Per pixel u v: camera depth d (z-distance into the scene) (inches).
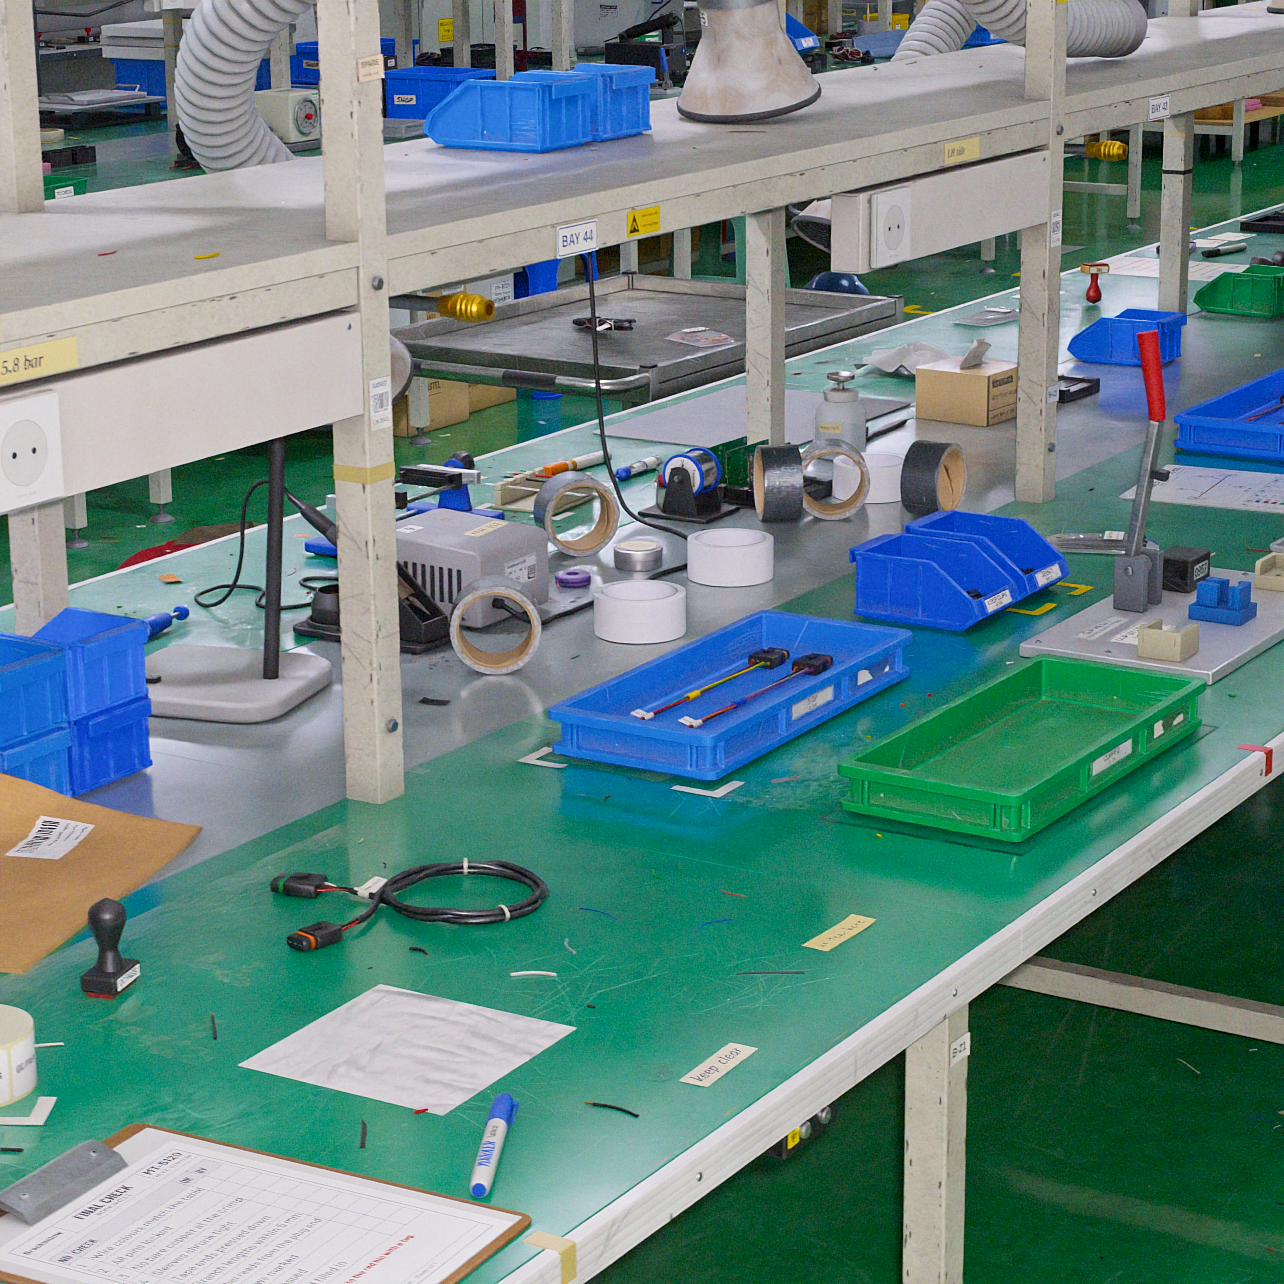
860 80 159.41
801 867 101.96
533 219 112.08
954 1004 92.96
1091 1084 161.60
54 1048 87.81
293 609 135.00
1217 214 490.46
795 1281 140.56
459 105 129.89
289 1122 82.75
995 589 133.09
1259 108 575.62
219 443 98.53
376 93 103.02
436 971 93.27
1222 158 564.44
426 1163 80.18
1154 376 128.67
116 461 94.46
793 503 149.04
